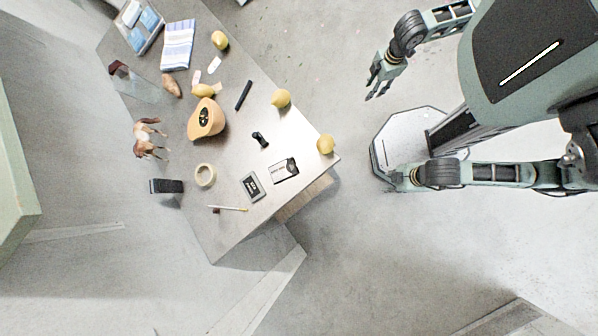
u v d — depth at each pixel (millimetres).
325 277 1426
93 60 991
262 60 1730
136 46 878
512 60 299
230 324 604
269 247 1130
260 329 1577
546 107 284
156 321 469
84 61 927
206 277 661
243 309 680
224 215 691
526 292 1056
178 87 789
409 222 1265
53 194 477
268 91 661
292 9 1658
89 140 658
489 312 1103
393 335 1256
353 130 1422
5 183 271
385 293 1287
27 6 867
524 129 1100
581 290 987
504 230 1102
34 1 932
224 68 733
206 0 2011
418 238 1242
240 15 1846
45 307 353
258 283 831
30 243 391
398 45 528
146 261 543
